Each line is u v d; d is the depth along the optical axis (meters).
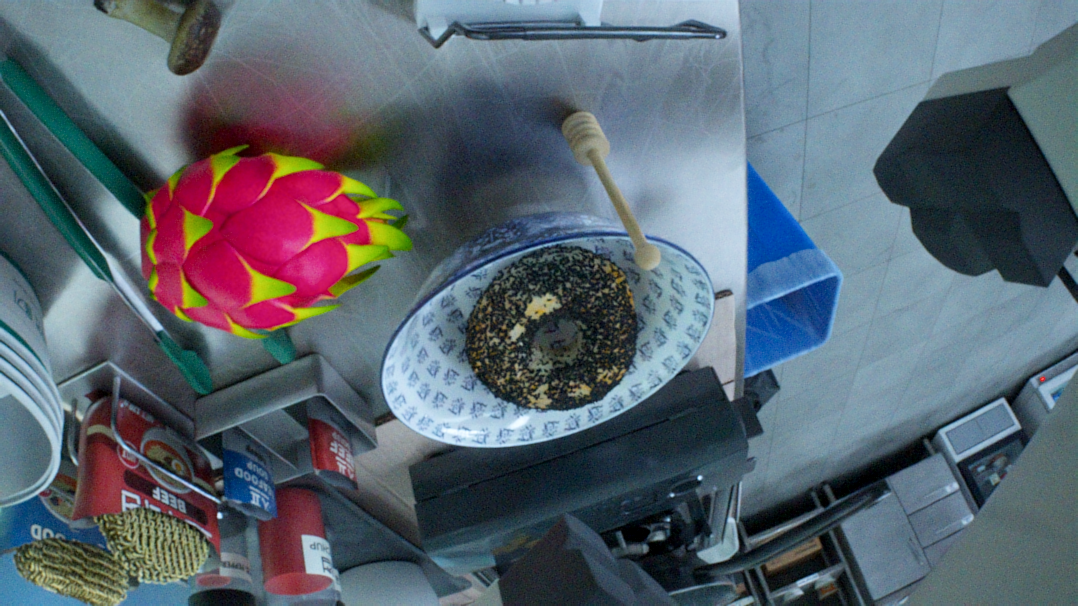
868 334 2.665
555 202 0.432
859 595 3.727
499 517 0.577
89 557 0.460
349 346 0.490
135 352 0.431
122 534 0.404
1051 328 3.412
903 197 0.068
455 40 0.325
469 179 0.399
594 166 0.365
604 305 0.435
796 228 1.346
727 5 0.344
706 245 0.507
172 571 0.435
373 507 0.696
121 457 0.424
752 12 1.329
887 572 3.701
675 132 0.411
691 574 0.644
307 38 0.301
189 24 0.246
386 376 0.405
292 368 0.479
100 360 0.426
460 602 1.056
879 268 2.279
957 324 2.882
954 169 0.056
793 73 1.488
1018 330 3.231
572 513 0.584
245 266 0.292
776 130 1.625
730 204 0.477
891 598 3.603
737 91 0.395
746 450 0.582
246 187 0.293
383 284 0.449
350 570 0.804
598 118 0.388
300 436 0.561
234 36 0.287
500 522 0.575
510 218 0.433
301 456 0.553
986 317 2.936
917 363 3.090
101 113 0.293
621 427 0.601
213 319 0.307
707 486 0.624
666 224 0.476
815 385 2.903
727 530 1.032
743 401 0.633
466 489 0.596
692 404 0.600
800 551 4.037
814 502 4.514
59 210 0.312
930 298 2.584
